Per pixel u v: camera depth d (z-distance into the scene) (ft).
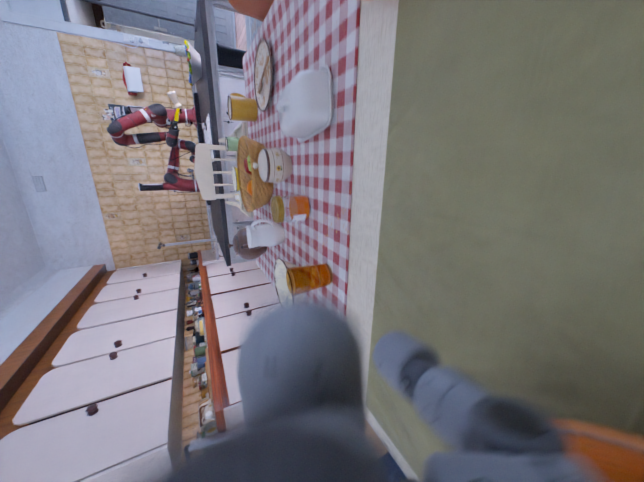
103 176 10.376
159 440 4.369
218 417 4.526
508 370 0.792
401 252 1.150
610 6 0.520
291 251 2.530
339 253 1.656
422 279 1.059
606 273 0.573
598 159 0.562
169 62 10.391
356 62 1.262
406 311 1.168
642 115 0.501
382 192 1.219
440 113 0.891
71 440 4.353
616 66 0.523
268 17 2.240
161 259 12.183
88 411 4.744
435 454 0.199
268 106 2.614
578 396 0.645
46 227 9.992
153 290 9.507
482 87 0.758
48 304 7.971
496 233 0.773
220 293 8.859
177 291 9.455
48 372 5.752
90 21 13.213
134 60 9.887
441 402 0.271
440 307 0.994
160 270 11.285
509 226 0.739
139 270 11.259
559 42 0.595
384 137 1.160
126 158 10.565
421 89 0.948
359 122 1.310
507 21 0.681
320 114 1.468
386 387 1.382
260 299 8.415
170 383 5.503
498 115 0.729
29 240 9.319
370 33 1.158
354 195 1.433
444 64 0.855
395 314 1.240
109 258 11.229
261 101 2.694
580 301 0.619
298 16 1.763
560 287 0.650
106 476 3.917
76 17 11.276
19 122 8.948
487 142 0.764
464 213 0.857
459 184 0.861
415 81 0.968
